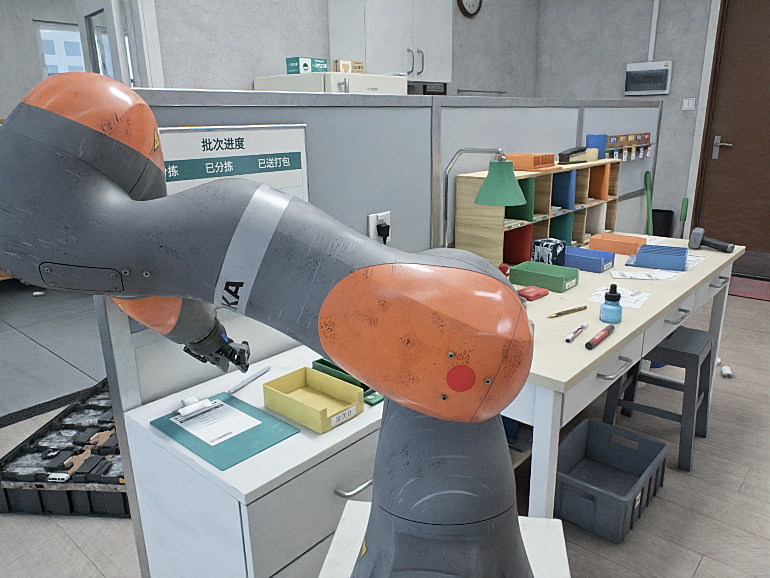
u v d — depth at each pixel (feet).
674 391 8.902
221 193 1.849
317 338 1.837
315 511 3.320
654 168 10.482
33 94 1.797
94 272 1.764
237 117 3.991
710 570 5.420
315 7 10.866
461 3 13.878
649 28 14.966
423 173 5.611
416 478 2.089
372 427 3.569
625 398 8.124
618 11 15.359
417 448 2.148
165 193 2.299
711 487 6.616
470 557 1.972
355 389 3.690
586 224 7.704
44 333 11.784
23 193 1.692
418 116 5.405
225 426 3.520
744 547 5.699
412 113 5.335
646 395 8.791
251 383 4.111
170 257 1.782
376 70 10.924
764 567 5.445
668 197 15.594
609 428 6.860
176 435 3.430
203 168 3.825
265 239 1.807
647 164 10.229
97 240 1.733
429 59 11.996
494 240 5.831
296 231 1.833
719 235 15.264
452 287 1.769
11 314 12.986
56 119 1.748
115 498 6.210
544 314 4.829
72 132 1.752
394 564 1.954
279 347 4.659
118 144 1.837
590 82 16.252
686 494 6.502
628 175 9.644
